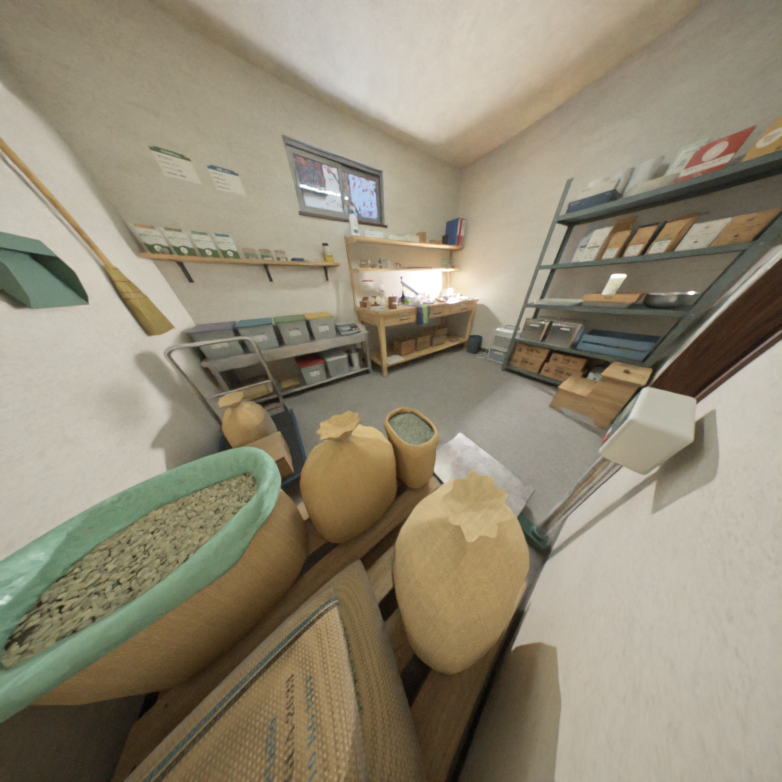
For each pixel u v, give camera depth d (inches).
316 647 15.37
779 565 7.38
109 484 24.43
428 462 33.29
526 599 27.10
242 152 55.34
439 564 15.48
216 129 51.83
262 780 12.07
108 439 26.04
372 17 43.58
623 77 57.15
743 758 5.96
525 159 76.57
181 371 40.53
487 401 71.05
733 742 6.19
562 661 13.57
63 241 32.06
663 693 7.94
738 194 49.64
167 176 50.47
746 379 16.29
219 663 22.04
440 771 17.48
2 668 13.24
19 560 15.57
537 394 74.34
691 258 55.60
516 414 63.94
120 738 20.24
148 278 48.80
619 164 60.35
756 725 6.03
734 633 7.24
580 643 12.98
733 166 41.62
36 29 39.82
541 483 42.77
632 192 51.89
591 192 57.09
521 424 59.60
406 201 86.81
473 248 103.48
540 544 31.46
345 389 82.17
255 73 52.25
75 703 15.74
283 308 75.88
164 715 20.21
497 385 81.32
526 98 62.83
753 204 48.83
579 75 58.30
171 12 44.43
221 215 57.45
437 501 19.59
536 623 20.23
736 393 15.99
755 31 46.05
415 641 17.90
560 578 21.40
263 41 47.35
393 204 84.04
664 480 15.90
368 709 15.84
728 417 14.68
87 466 23.14
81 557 17.25
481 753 16.91
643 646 9.43
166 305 51.50
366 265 80.00
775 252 41.95
